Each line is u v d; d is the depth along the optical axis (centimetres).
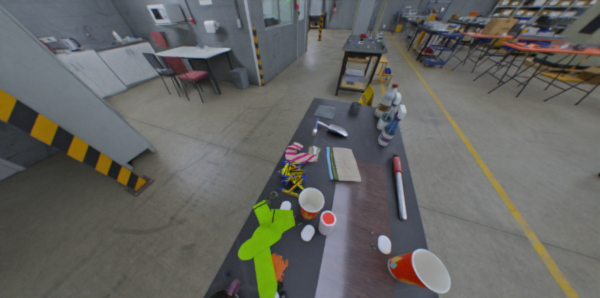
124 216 129.9
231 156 180.2
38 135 87.0
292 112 248.3
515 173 152.2
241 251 49.0
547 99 258.3
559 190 136.9
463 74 366.7
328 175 70.3
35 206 137.8
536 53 470.2
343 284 42.4
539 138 190.4
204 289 94.9
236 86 322.8
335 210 58.1
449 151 177.5
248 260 47.3
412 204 59.0
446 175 153.0
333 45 641.4
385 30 967.4
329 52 548.3
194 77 254.9
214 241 115.1
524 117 226.0
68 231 121.2
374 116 105.0
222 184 152.4
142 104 287.2
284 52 386.2
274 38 321.1
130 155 163.0
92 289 94.9
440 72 378.7
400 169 67.4
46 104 105.6
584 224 115.0
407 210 57.4
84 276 99.8
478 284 92.6
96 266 103.9
